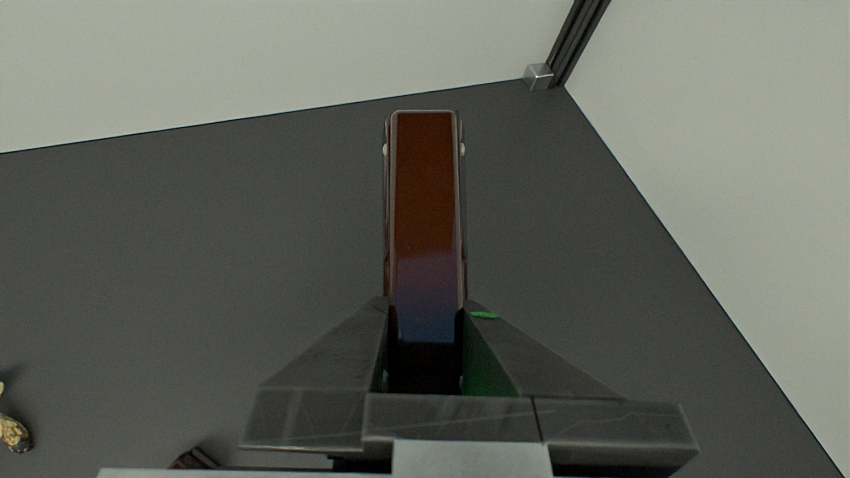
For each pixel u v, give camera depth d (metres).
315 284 0.429
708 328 0.480
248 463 0.345
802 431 0.437
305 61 0.484
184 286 0.406
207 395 0.364
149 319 0.387
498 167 0.547
